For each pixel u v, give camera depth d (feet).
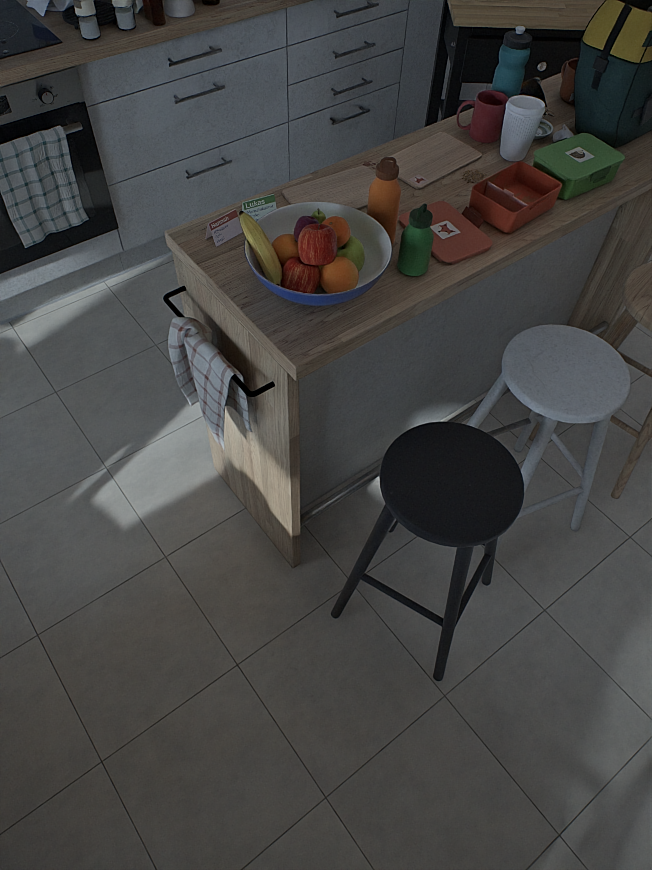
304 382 5.281
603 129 5.408
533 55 7.531
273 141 8.810
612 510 6.963
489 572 6.137
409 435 4.821
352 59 8.719
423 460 4.701
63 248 7.844
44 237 7.368
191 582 6.346
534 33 7.401
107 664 5.861
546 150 5.171
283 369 4.169
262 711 5.661
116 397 7.691
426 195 5.110
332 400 5.752
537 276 6.652
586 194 5.180
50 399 7.646
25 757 5.396
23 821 5.126
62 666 5.839
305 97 8.658
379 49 8.884
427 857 5.060
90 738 5.495
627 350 8.388
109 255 8.407
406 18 8.819
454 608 5.031
